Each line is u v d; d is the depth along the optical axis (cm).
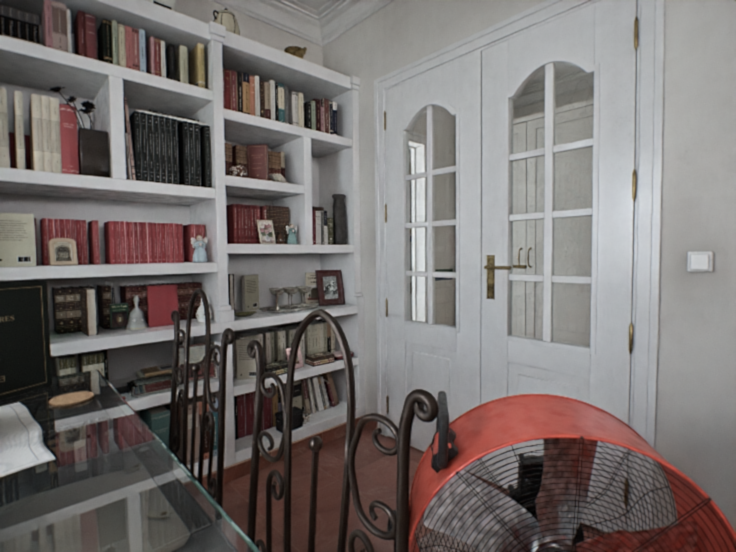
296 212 230.0
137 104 190.4
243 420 212.8
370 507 53.1
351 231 249.6
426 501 80.9
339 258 259.5
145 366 203.2
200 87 186.1
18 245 146.6
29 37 153.6
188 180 183.5
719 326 127.1
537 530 88.9
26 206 169.9
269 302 250.0
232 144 230.8
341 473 200.6
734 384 125.0
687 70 130.2
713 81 125.5
